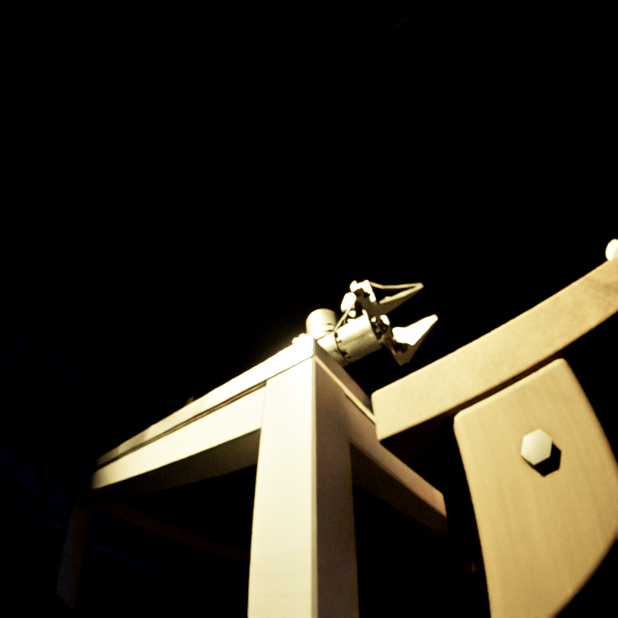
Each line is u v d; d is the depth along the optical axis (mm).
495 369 109
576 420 74
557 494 66
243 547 483
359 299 450
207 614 3658
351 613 88
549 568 54
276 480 121
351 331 483
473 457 95
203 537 427
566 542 55
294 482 115
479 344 121
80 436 1995
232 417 170
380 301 431
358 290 440
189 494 298
